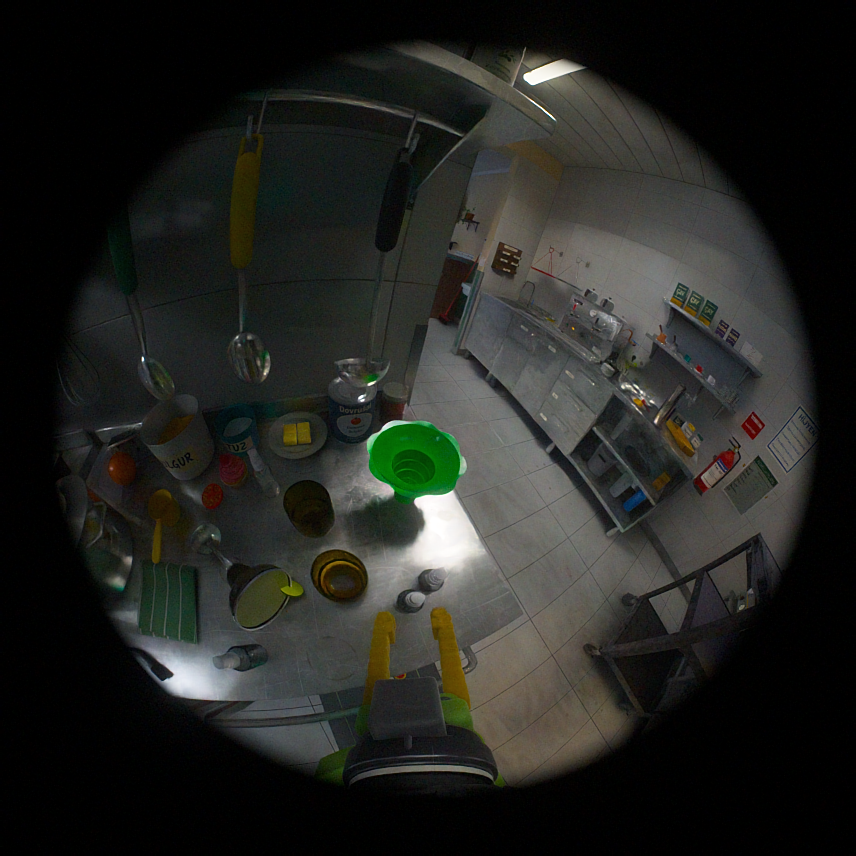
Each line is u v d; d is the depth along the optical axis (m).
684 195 0.601
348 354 0.524
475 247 3.167
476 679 0.657
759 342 0.530
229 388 0.422
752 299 0.493
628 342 1.607
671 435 1.111
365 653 0.224
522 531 1.396
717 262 0.644
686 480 0.892
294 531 0.344
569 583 1.130
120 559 0.112
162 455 0.244
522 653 0.777
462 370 2.726
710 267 0.714
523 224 1.946
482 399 2.388
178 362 0.308
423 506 0.455
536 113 0.097
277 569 0.228
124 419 0.265
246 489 0.363
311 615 0.247
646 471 1.346
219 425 0.380
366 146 0.212
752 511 0.589
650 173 0.722
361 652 0.224
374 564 0.346
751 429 0.664
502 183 2.266
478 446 1.891
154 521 0.216
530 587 1.101
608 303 1.491
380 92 0.087
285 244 0.294
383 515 0.420
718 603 0.382
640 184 0.874
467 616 0.304
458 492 1.534
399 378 0.637
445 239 0.413
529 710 0.497
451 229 0.399
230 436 0.355
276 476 0.409
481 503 1.506
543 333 1.818
